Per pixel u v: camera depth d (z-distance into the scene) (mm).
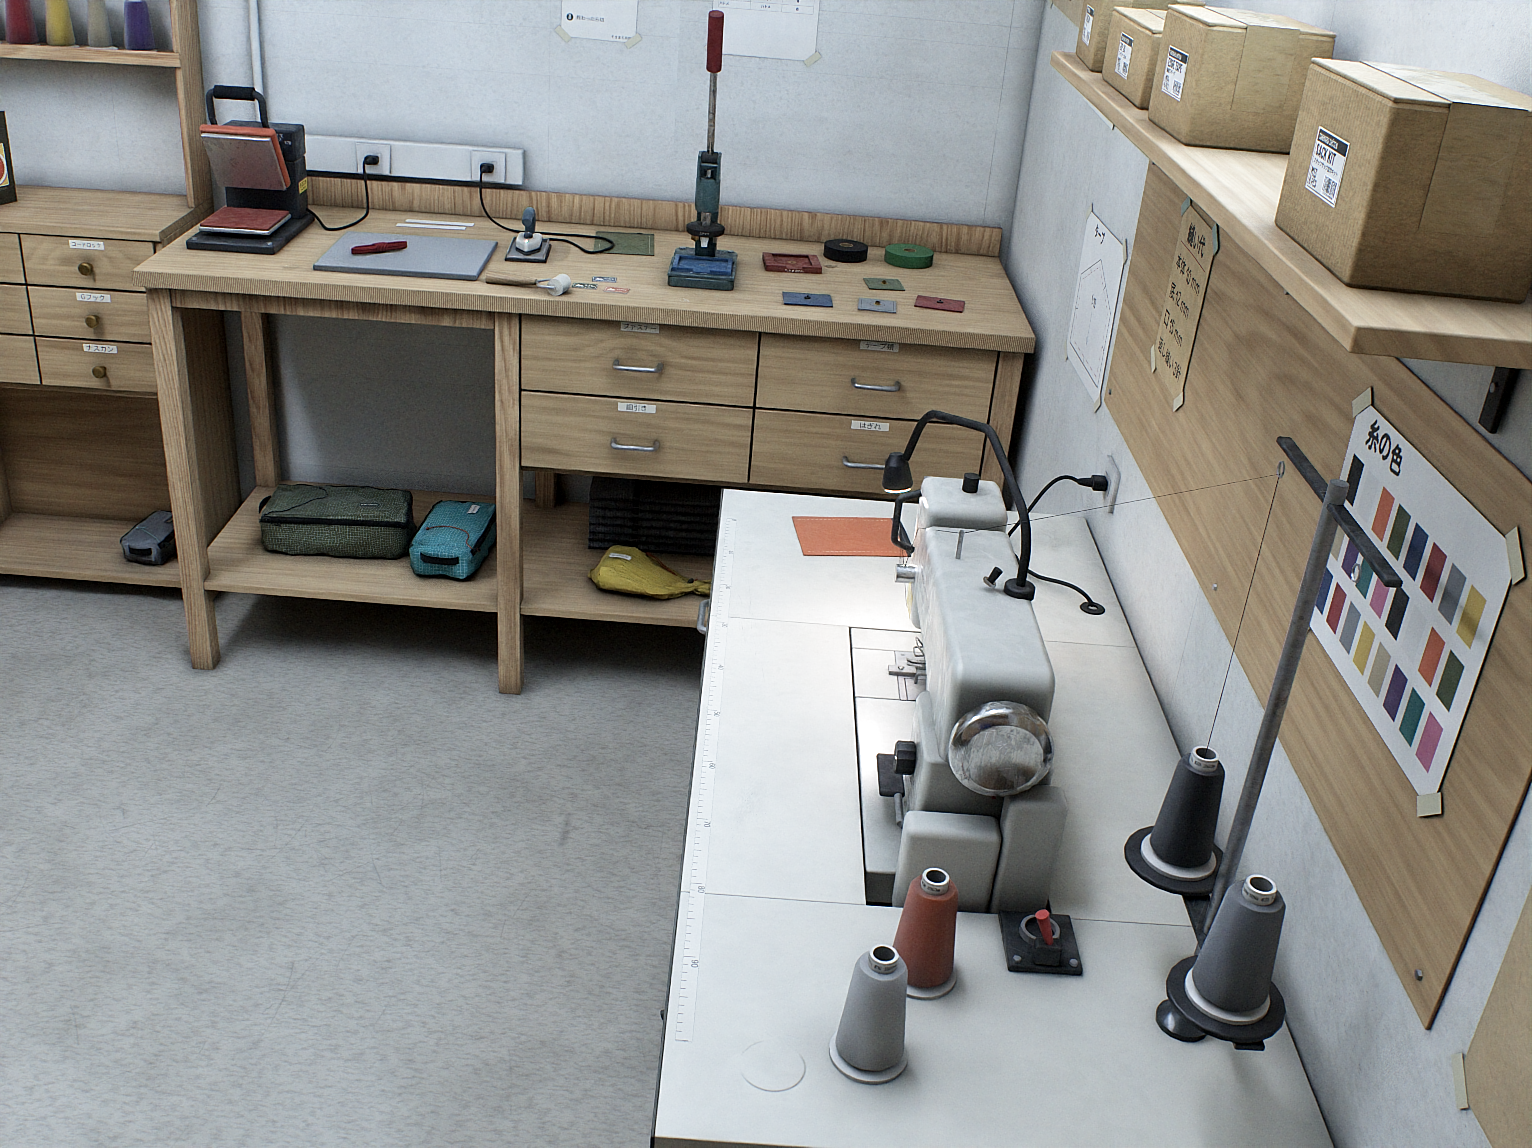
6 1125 1927
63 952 2226
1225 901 1077
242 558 2976
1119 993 1273
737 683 1684
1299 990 1241
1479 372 1010
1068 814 1504
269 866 2448
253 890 2392
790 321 2564
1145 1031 1234
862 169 2979
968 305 2710
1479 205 871
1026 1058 1197
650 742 2863
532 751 2806
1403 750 1073
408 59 2895
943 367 2624
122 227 2780
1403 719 1077
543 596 2930
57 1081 2002
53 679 2893
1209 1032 1083
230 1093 2013
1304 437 1322
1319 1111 1164
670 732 2899
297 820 2563
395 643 3119
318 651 3066
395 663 3048
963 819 1345
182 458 2745
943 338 2571
